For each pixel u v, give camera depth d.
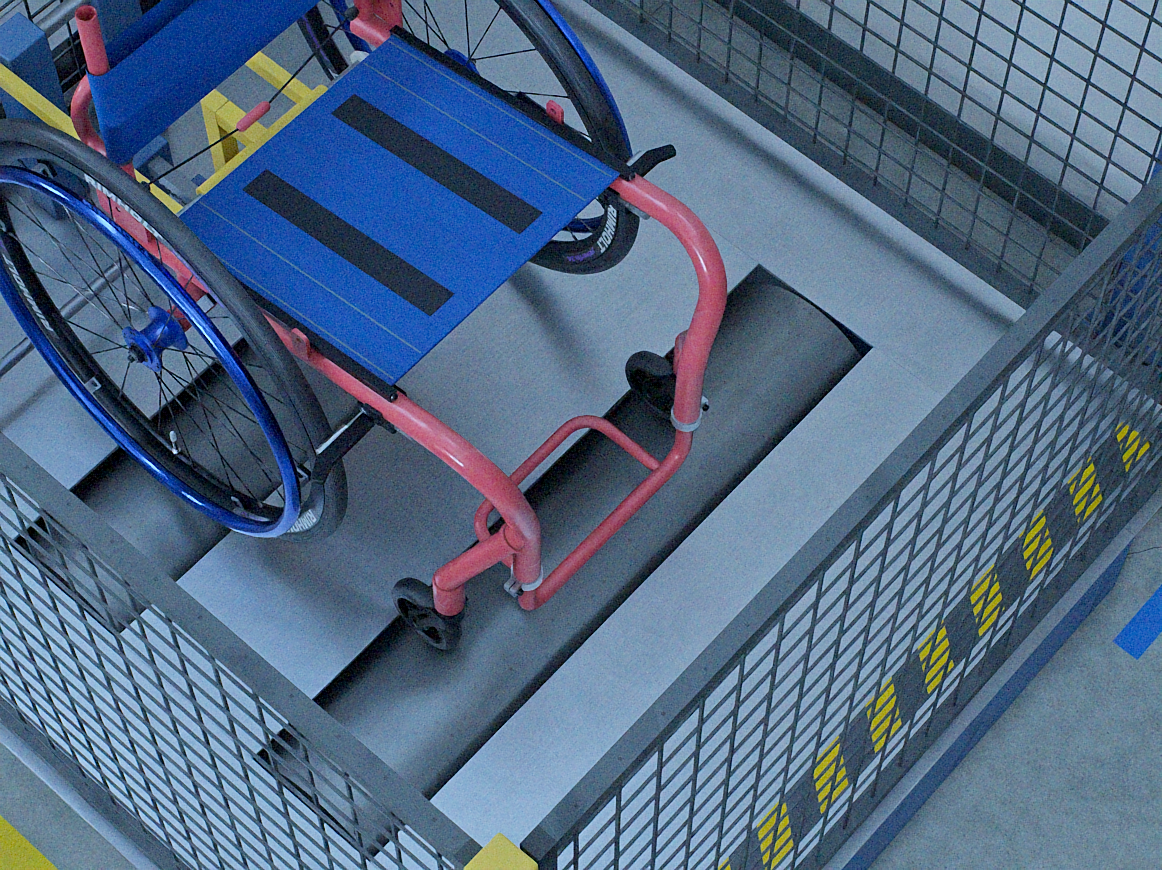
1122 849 3.176
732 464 3.155
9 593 3.051
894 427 3.171
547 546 3.076
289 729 2.003
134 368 3.209
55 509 2.023
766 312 3.250
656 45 3.408
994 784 3.218
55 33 3.338
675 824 2.908
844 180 3.308
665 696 1.944
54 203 3.290
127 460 3.167
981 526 3.102
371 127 2.853
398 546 3.085
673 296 3.267
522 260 2.719
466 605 2.910
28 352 3.137
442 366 3.213
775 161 3.374
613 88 3.433
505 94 2.856
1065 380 3.206
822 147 3.317
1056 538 2.826
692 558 3.078
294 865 2.881
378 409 2.647
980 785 3.217
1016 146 3.562
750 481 3.132
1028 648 3.020
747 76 3.778
